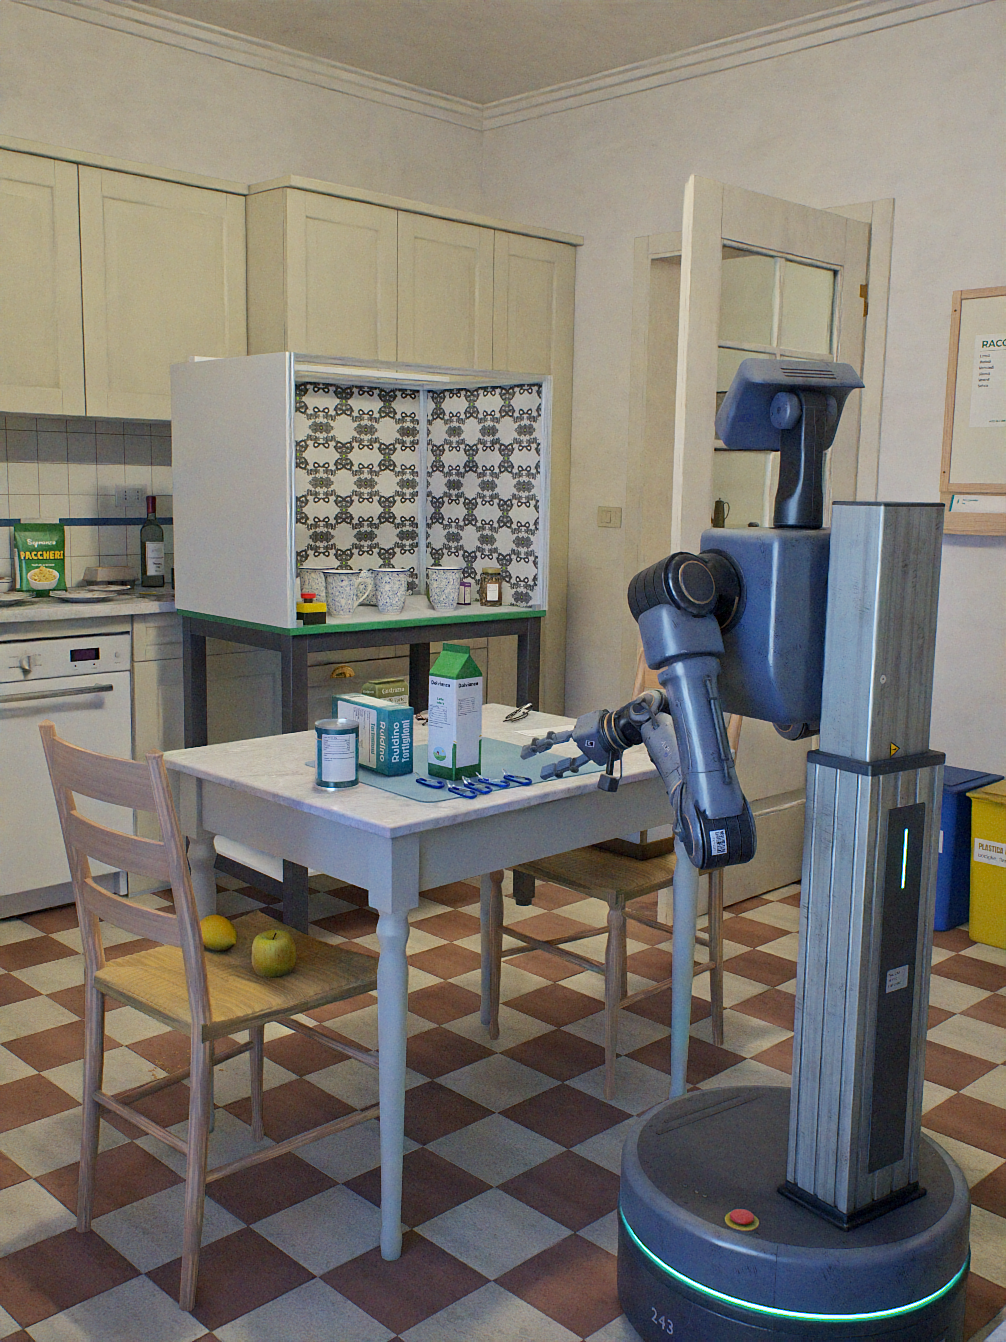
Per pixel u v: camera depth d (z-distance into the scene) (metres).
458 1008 3.214
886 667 1.761
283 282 4.124
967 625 4.040
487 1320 2.031
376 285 4.364
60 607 3.656
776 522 1.911
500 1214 2.321
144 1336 1.982
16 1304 2.054
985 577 3.986
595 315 4.991
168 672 3.940
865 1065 1.821
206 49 4.408
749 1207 1.884
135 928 2.036
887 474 4.186
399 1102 2.140
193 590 3.655
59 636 3.750
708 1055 2.977
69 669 3.723
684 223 3.547
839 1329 1.776
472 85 4.954
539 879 4.260
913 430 4.110
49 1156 2.494
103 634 3.833
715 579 1.806
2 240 3.698
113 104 4.226
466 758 2.301
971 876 3.737
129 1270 2.144
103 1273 2.135
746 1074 2.886
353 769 2.226
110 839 2.019
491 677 4.943
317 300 4.198
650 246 4.756
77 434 4.256
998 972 3.523
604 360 4.979
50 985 3.317
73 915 3.841
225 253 4.198
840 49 4.176
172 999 2.091
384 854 2.066
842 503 1.771
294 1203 2.346
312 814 2.140
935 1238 1.826
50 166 3.769
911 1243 1.808
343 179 4.879
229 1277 2.129
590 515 5.098
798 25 4.214
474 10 4.166
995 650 3.984
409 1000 3.258
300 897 3.437
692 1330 1.852
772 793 4.121
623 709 2.023
